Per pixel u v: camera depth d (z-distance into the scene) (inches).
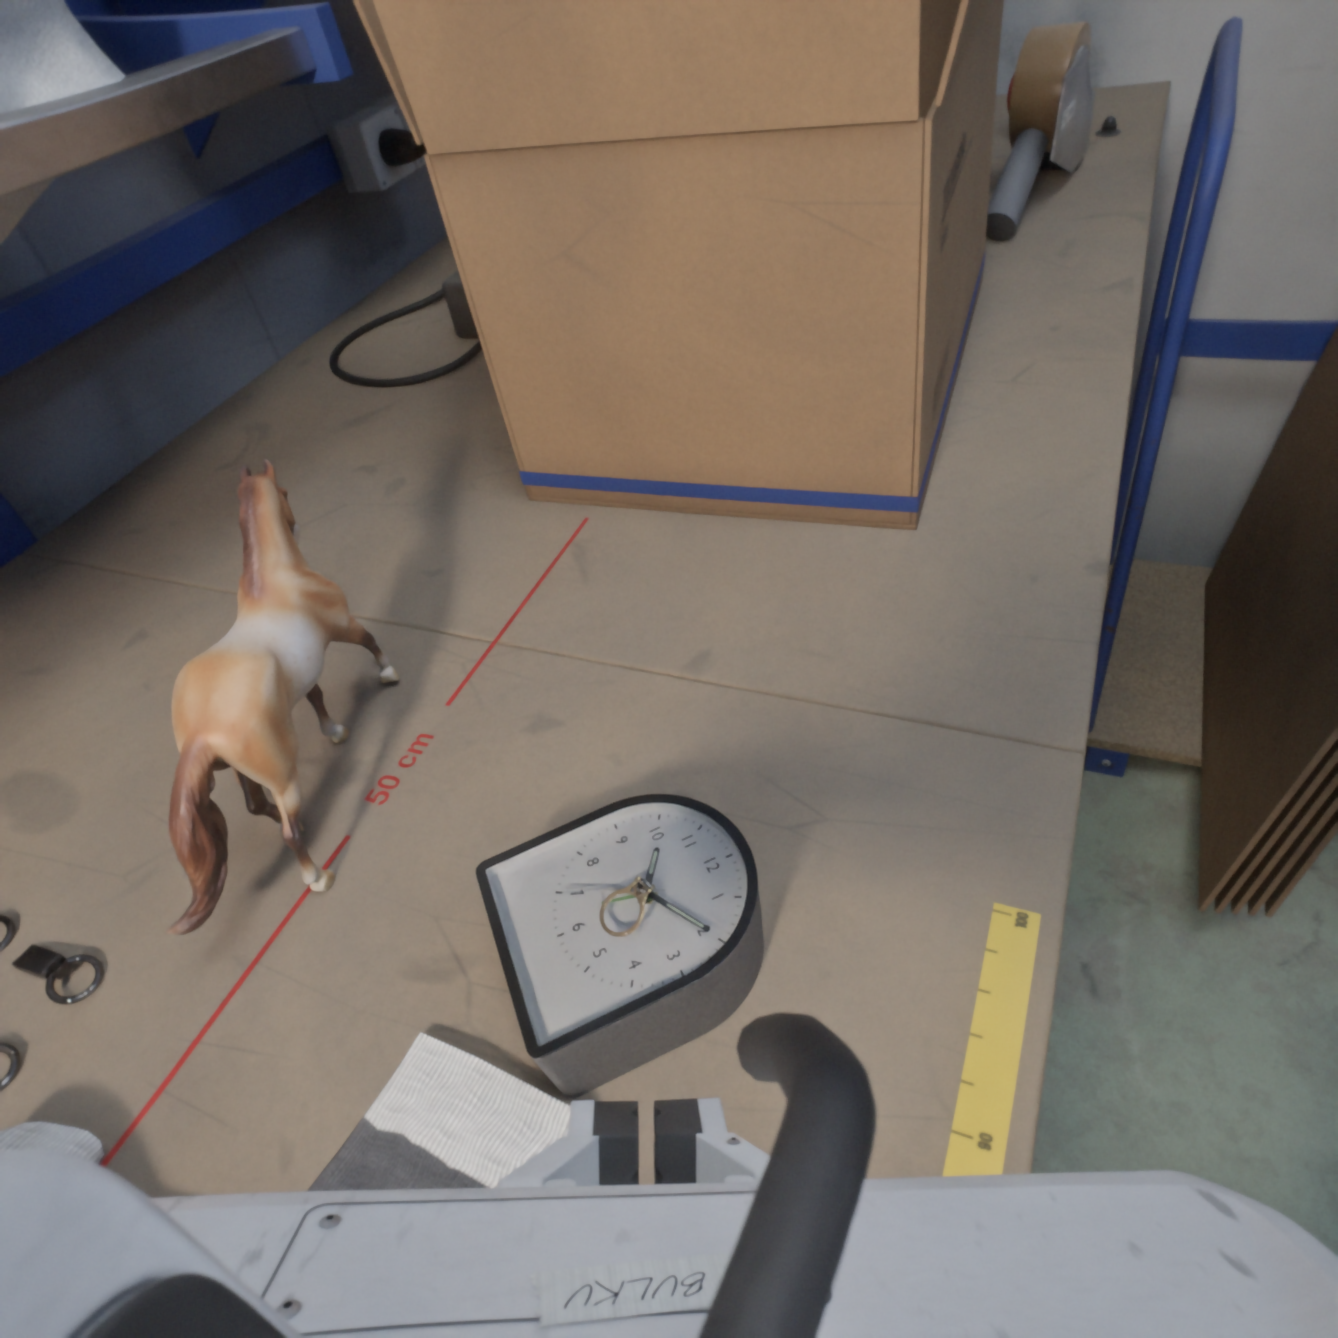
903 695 20.39
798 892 17.25
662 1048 15.22
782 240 20.49
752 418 23.85
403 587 26.25
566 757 20.58
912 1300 4.93
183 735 16.38
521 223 22.31
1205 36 50.13
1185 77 51.40
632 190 20.85
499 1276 5.10
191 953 18.34
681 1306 4.86
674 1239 5.42
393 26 19.70
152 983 17.97
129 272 33.33
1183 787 58.50
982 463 26.27
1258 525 57.07
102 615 27.57
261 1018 17.07
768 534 25.43
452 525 28.21
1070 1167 44.26
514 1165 14.15
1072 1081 47.03
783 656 21.85
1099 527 23.48
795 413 23.33
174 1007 17.51
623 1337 4.67
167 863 20.14
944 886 16.89
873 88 17.68
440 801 20.22
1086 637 20.82
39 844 21.14
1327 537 44.94
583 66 19.08
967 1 16.53
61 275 31.86
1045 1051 14.59
